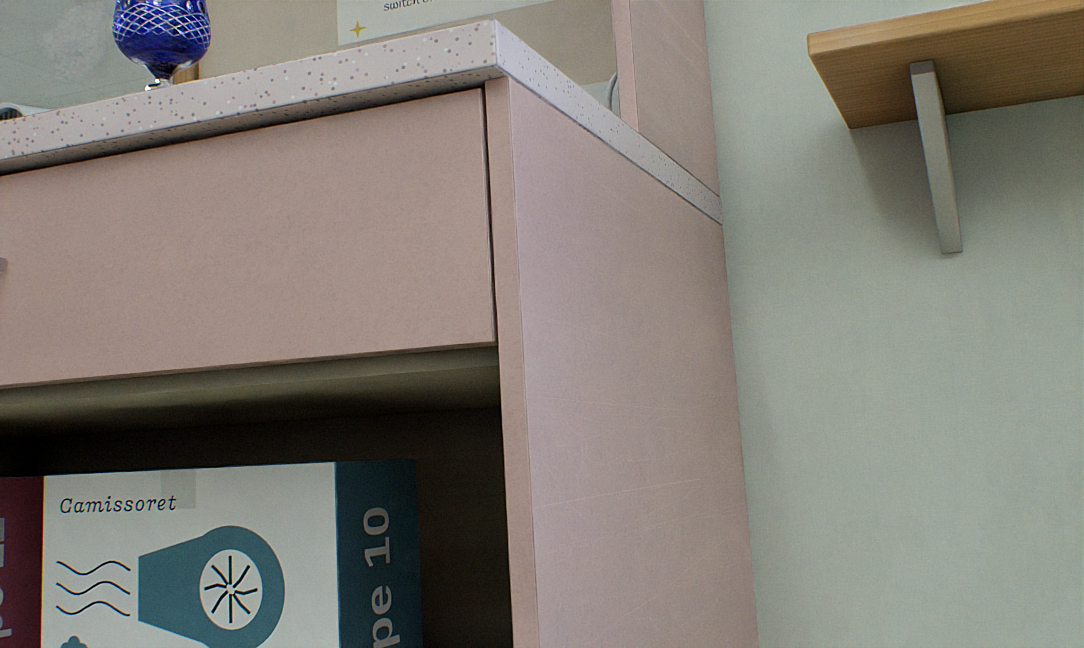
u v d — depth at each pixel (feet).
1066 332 2.829
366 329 1.902
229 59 3.924
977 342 2.907
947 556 2.867
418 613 2.471
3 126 2.235
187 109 2.056
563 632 1.798
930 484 2.905
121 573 2.463
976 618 2.821
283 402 2.640
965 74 2.678
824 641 2.955
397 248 1.900
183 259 2.076
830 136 3.128
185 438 3.819
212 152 2.083
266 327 1.983
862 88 2.748
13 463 3.971
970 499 2.864
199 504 2.396
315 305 1.949
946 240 2.903
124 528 2.476
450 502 3.401
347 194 1.954
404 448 3.487
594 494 2.000
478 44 1.835
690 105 3.017
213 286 2.040
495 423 3.378
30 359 2.190
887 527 2.932
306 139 2.004
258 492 2.334
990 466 2.856
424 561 3.408
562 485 1.867
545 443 1.821
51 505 2.578
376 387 2.274
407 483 2.496
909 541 2.907
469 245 1.847
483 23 1.836
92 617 2.482
